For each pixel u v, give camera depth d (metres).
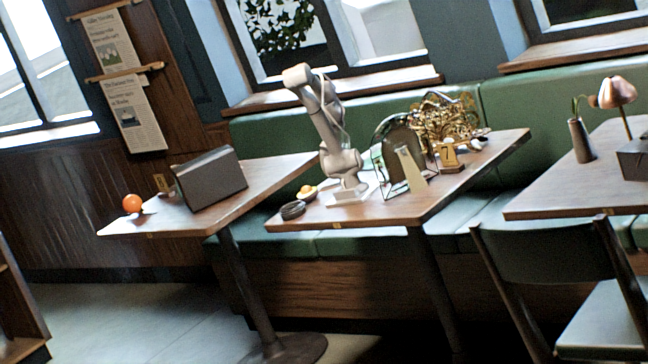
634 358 3.039
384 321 4.776
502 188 4.460
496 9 4.324
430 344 4.590
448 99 3.974
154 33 5.552
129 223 4.771
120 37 5.673
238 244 5.060
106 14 5.662
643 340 2.923
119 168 6.255
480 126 4.422
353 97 4.945
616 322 3.178
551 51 4.274
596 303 3.323
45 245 7.116
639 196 3.115
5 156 6.939
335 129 4.038
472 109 4.425
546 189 3.412
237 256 4.810
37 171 6.795
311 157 4.676
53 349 6.146
